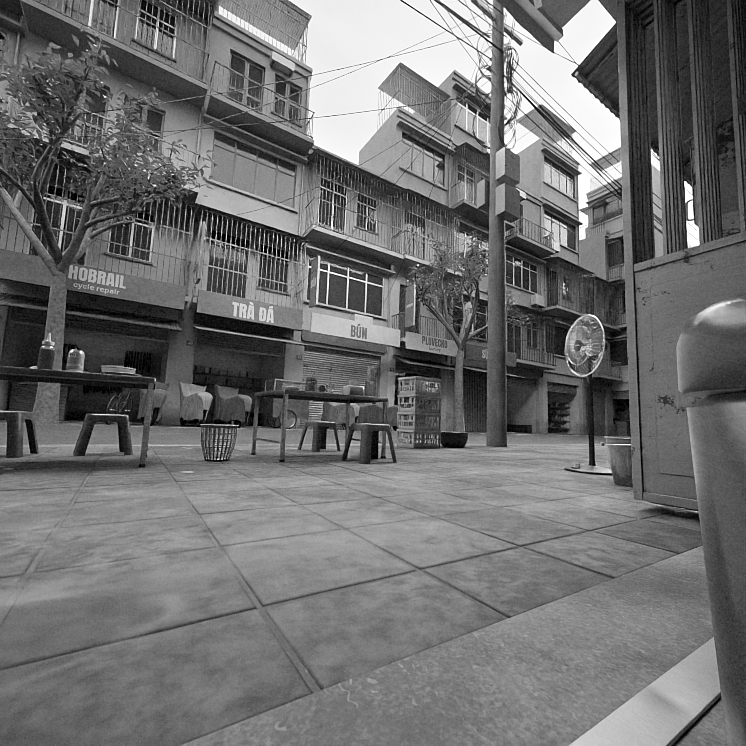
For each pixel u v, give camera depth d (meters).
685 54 2.688
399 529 0.971
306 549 0.797
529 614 0.555
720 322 0.239
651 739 0.336
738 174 1.186
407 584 0.645
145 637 0.466
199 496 1.283
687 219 1.564
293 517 1.055
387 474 1.993
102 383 2.327
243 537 0.864
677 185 1.445
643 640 0.500
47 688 0.377
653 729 0.347
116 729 0.331
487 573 0.705
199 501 1.208
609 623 0.539
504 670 0.426
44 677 0.392
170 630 0.488
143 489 1.373
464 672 0.420
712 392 0.254
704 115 1.336
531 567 0.744
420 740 0.328
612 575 0.718
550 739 0.335
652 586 0.675
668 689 0.401
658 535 1.014
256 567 0.693
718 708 0.383
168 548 0.778
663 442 1.284
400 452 3.523
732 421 0.231
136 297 9.142
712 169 1.359
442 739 0.330
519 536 0.950
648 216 1.517
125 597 0.565
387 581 0.654
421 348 13.942
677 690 0.400
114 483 1.473
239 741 0.321
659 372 1.312
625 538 0.975
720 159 1.464
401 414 4.371
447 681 0.404
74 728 0.331
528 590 0.639
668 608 0.594
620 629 0.525
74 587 0.592
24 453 2.378
